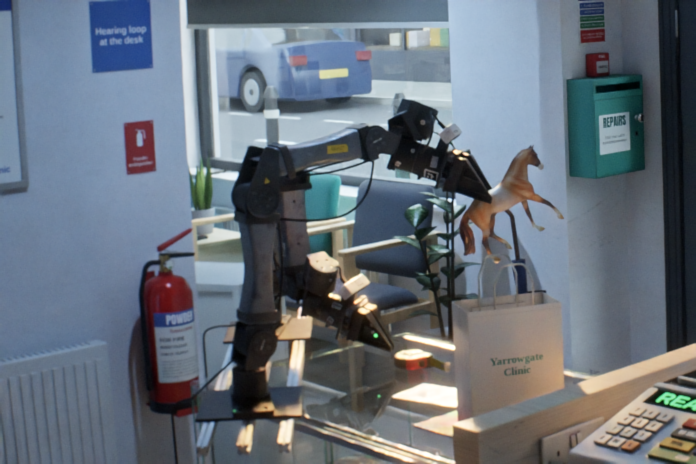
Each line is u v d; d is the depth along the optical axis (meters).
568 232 5.277
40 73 3.719
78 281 3.817
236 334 2.555
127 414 3.935
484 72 6.000
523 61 5.837
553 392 2.301
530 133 5.842
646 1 5.368
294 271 2.953
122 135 3.913
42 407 3.649
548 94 5.283
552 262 5.338
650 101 5.394
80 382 3.730
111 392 3.808
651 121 5.398
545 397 2.274
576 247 5.311
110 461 3.799
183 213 4.067
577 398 2.266
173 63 4.030
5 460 3.566
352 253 5.671
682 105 5.290
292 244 2.964
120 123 3.907
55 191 3.761
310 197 6.570
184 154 4.065
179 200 4.056
